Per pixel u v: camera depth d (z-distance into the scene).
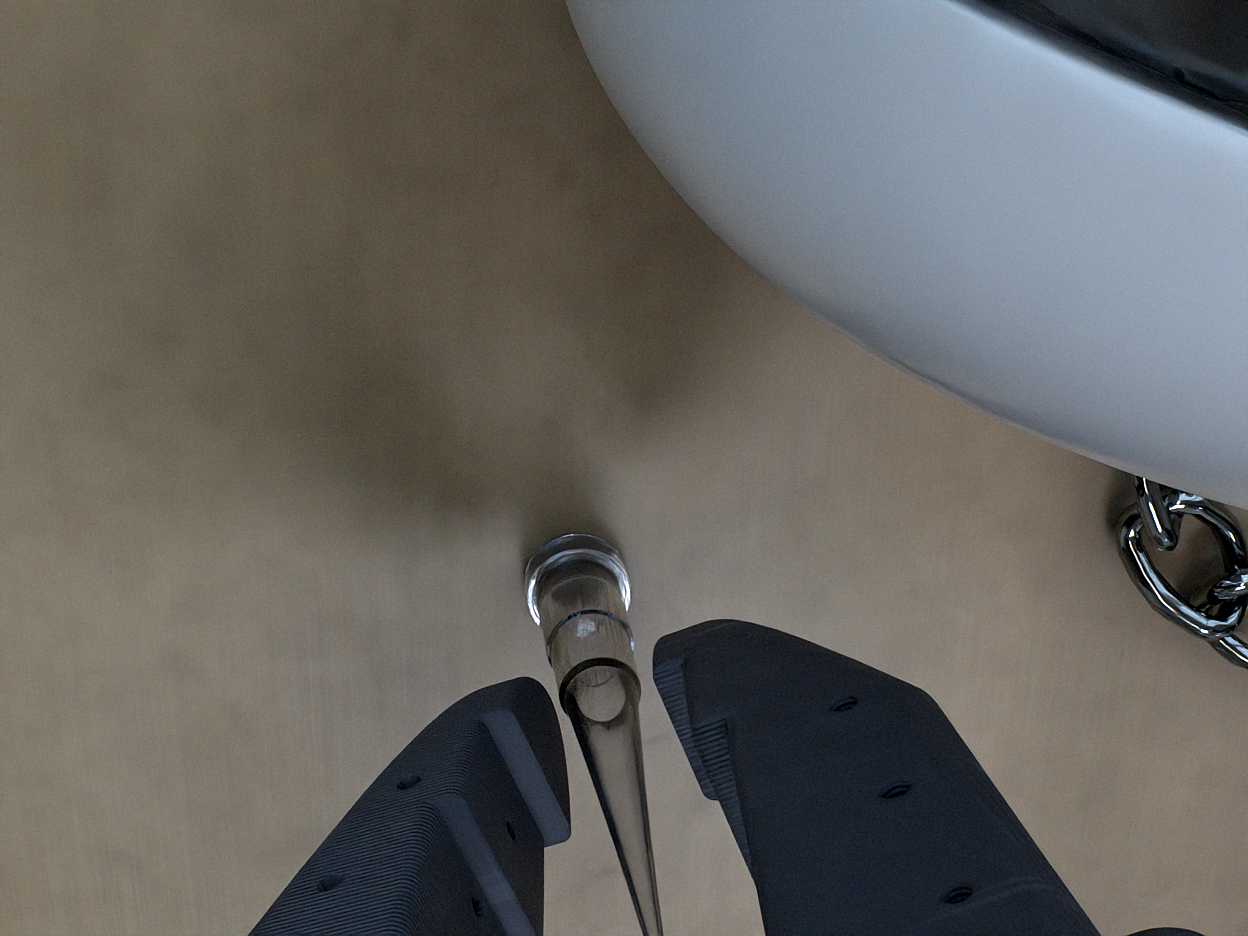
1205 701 0.151
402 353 0.130
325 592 0.136
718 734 0.099
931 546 0.141
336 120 0.123
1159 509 0.134
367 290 0.128
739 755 0.094
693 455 0.136
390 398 0.131
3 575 0.132
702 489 0.137
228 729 0.139
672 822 0.148
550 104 0.124
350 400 0.131
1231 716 0.152
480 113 0.124
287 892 0.097
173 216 0.124
